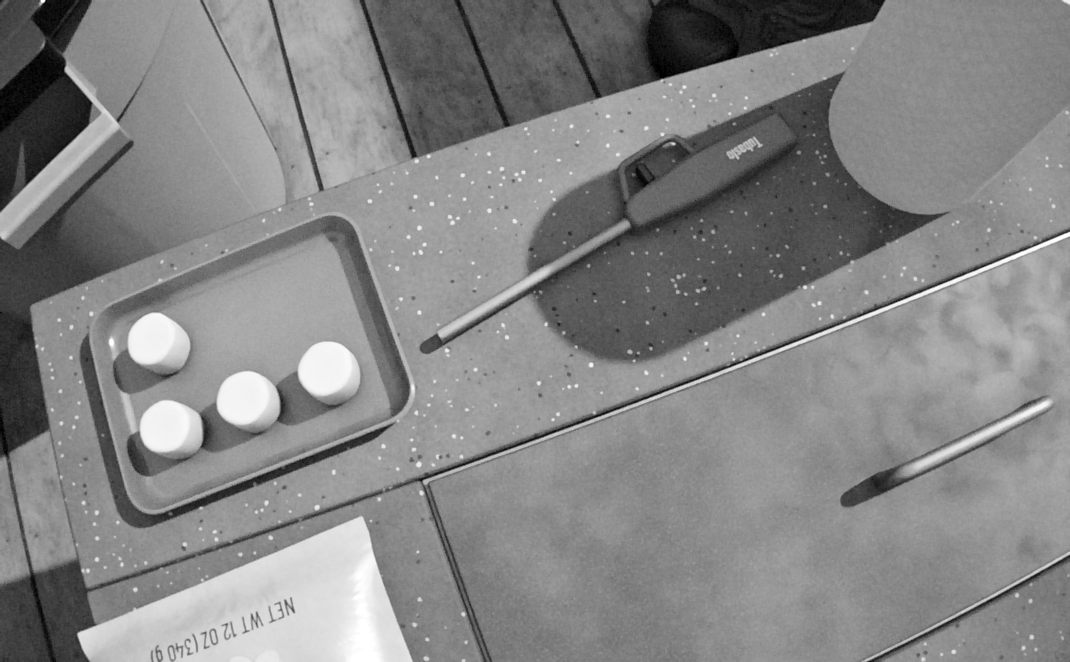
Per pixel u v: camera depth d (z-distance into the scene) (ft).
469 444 1.635
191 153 2.759
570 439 1.642
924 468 1.516
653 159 1.799
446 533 1.593
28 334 3.790
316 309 1.696
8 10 1.637
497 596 1.561
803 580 1.570
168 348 1.571
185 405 1.640
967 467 1.627
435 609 1.550
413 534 1.588
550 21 4.251
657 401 1.663
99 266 2.696
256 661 1.351
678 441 1.642
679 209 1.708
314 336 1.680
